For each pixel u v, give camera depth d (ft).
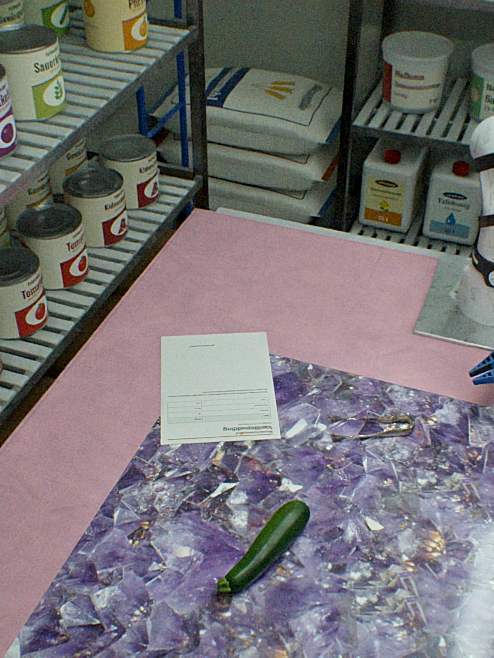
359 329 5.950
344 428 5.227
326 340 5.857
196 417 5.275
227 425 5.227
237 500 4.798
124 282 8.313
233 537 4.609
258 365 5.640
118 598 4.319
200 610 4.273
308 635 4.177
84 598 4.316
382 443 5.138
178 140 10.665
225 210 7.107
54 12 7.239
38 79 6.026
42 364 6.447
